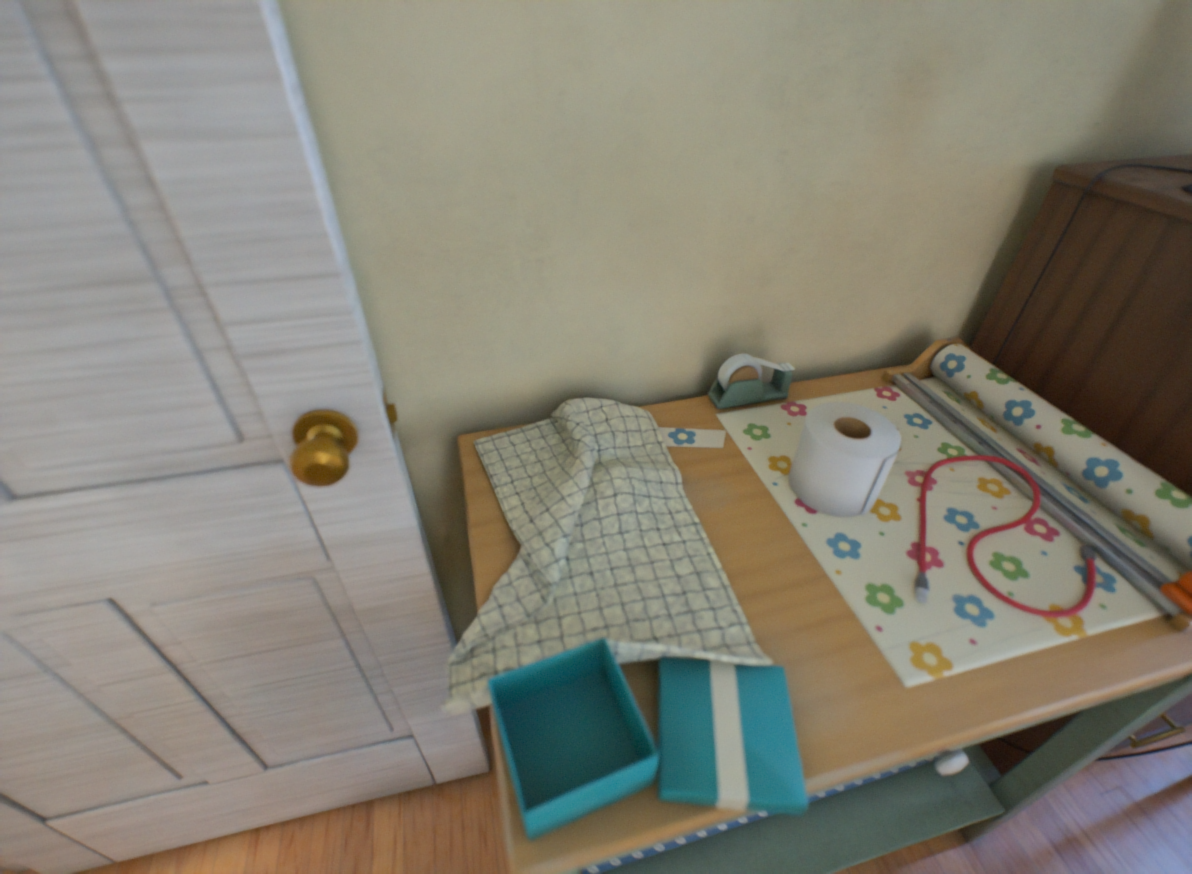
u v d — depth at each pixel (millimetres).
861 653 564
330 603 734
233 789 967
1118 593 620
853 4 638
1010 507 718
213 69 368
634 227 738
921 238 866
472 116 611
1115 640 577
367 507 636
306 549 655
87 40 351
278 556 652
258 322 478
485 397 845
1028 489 726
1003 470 756
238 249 439
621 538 667
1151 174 758
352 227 650
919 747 497
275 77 377
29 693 707
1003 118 775
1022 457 791
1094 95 788
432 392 816
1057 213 818
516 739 498
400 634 797
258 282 458
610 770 479
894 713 519
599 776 475
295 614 726
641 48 611
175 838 1031
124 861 1050
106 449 523
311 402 537
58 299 435
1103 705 767
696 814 456
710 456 791
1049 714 530
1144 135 852
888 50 679
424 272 704
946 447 808
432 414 839
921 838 922
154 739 836
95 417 501
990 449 780
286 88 382
